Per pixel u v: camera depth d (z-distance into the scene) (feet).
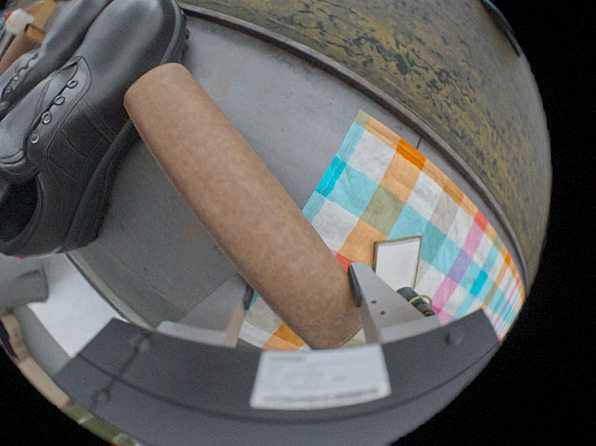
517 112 0.511
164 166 0.365
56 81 0.405
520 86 0.481
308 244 0.344
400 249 0.602
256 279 0.334
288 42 0.631
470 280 0.566
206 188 0.340
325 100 0.656
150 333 0.186
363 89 0.623
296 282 0.323
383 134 0.628
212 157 0.344
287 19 0.670
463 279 0.573
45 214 0.448
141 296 3.362
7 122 0.306
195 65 0.705
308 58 0.646
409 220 0.617
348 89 0.647
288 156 0.669
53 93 0.399
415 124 0.589
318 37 0.658
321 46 0.657
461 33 0.568
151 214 0.718
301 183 0.664
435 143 0.587
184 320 0.273
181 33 0.612
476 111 0.575
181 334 0.234
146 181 0.721
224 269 0.688
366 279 0.331
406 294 0.486
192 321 0.271
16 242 0.370
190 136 0.348
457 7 0.555
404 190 0.621
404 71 0.621
